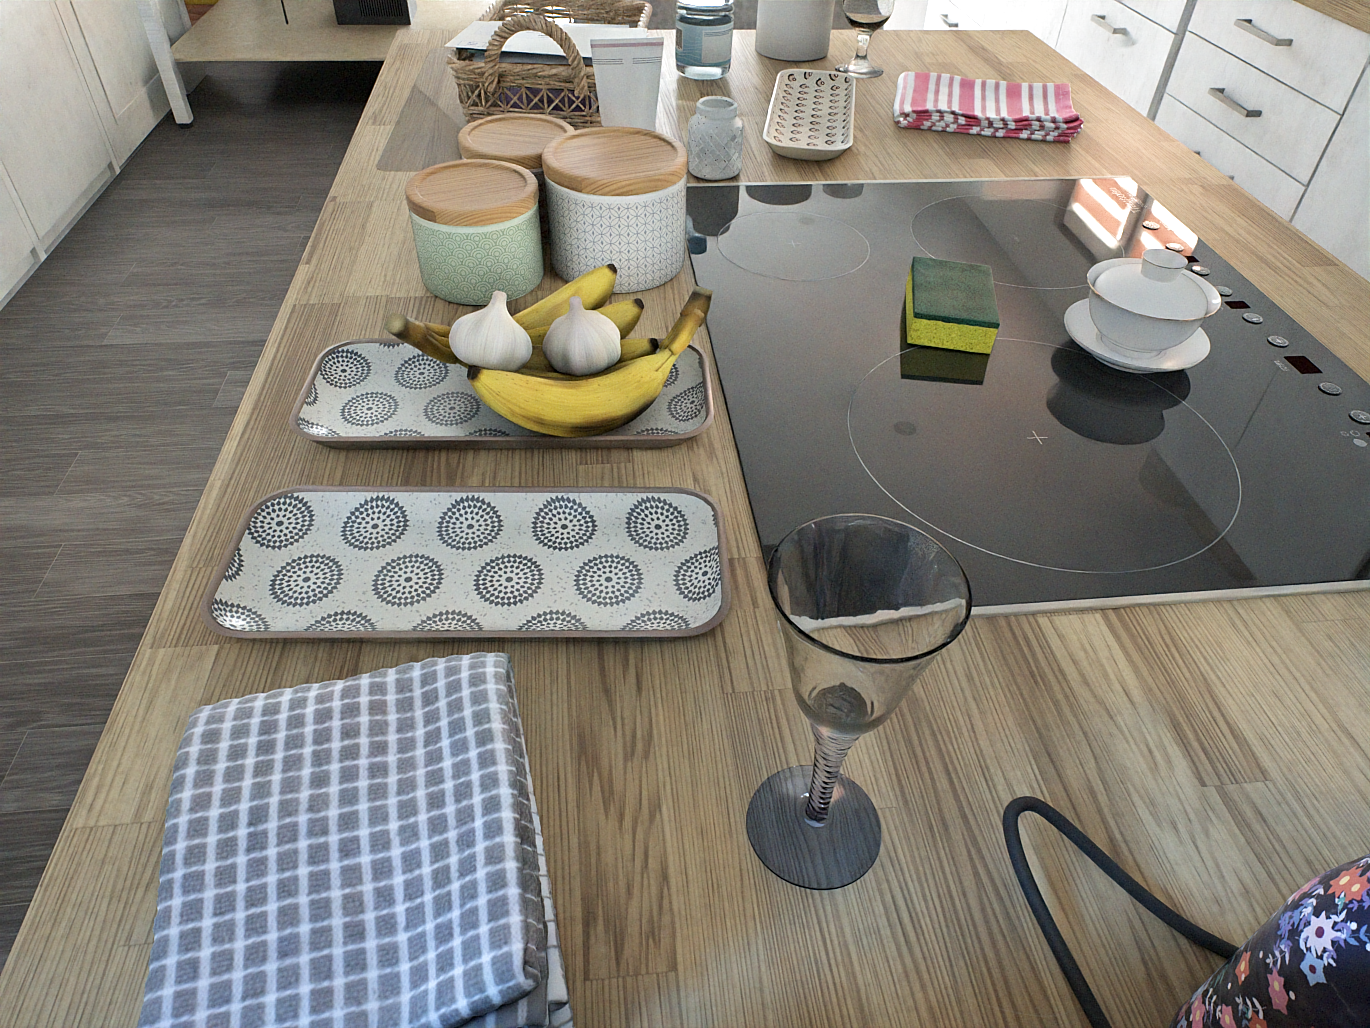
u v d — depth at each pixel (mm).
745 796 462
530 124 904
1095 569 584
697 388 703
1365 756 491
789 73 1265
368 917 352
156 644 523
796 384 729
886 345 776
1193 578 581
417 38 1397
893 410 706
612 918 415
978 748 487
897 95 1221
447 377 718
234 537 557
